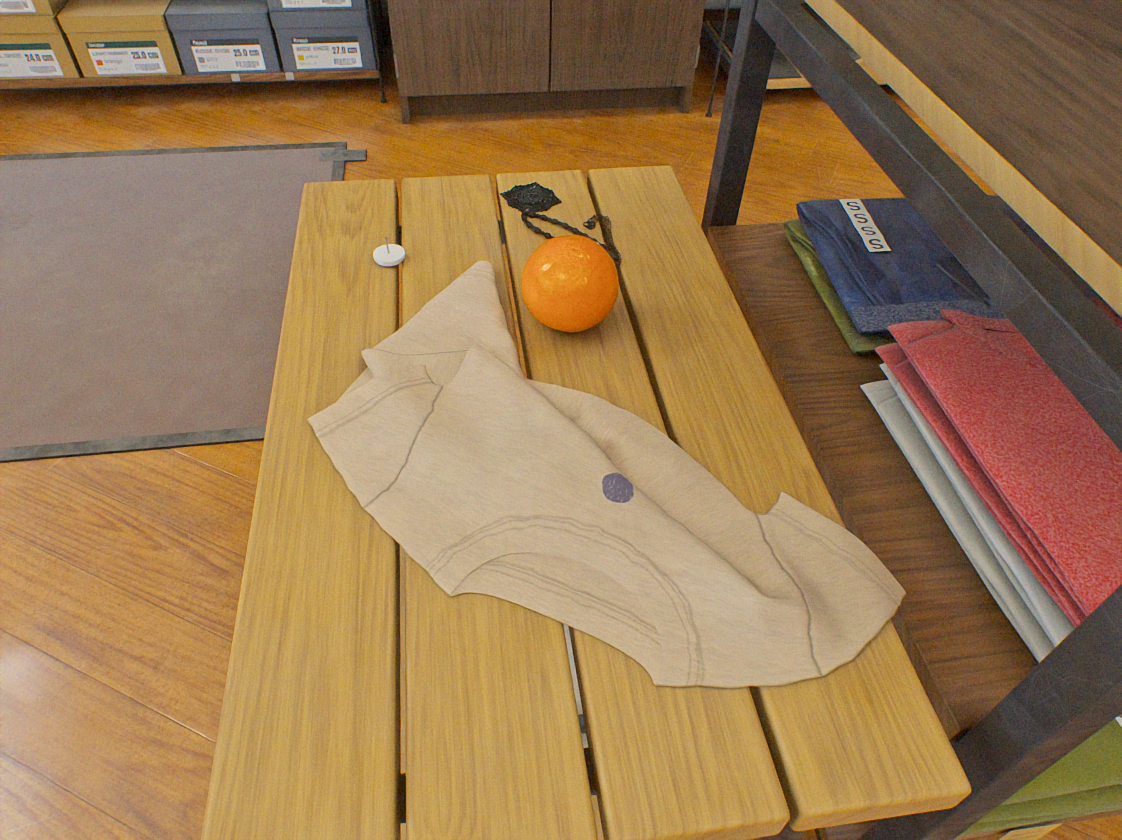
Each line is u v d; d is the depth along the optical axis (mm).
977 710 482
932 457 604
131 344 1278
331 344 625
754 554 492
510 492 503
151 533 1030
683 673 438
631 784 398
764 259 809
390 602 467
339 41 1815
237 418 1171
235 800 388
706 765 406
